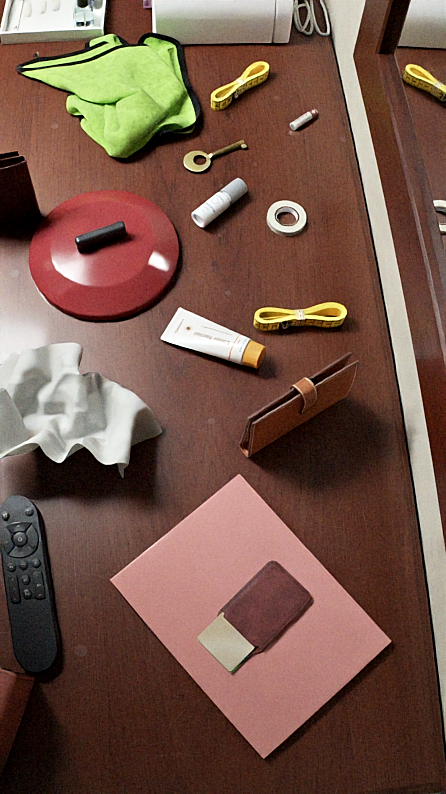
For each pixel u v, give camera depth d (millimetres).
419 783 695
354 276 901
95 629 741
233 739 707
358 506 798
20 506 768
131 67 978
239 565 761
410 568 776
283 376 849
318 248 913
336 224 927
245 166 955
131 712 712
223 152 956
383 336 874
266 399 838
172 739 704
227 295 884
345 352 863
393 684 731
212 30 1009
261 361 843
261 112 990
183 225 917
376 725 716
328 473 810
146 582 751
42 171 941
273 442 820
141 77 977
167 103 958
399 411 844
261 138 973
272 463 812
